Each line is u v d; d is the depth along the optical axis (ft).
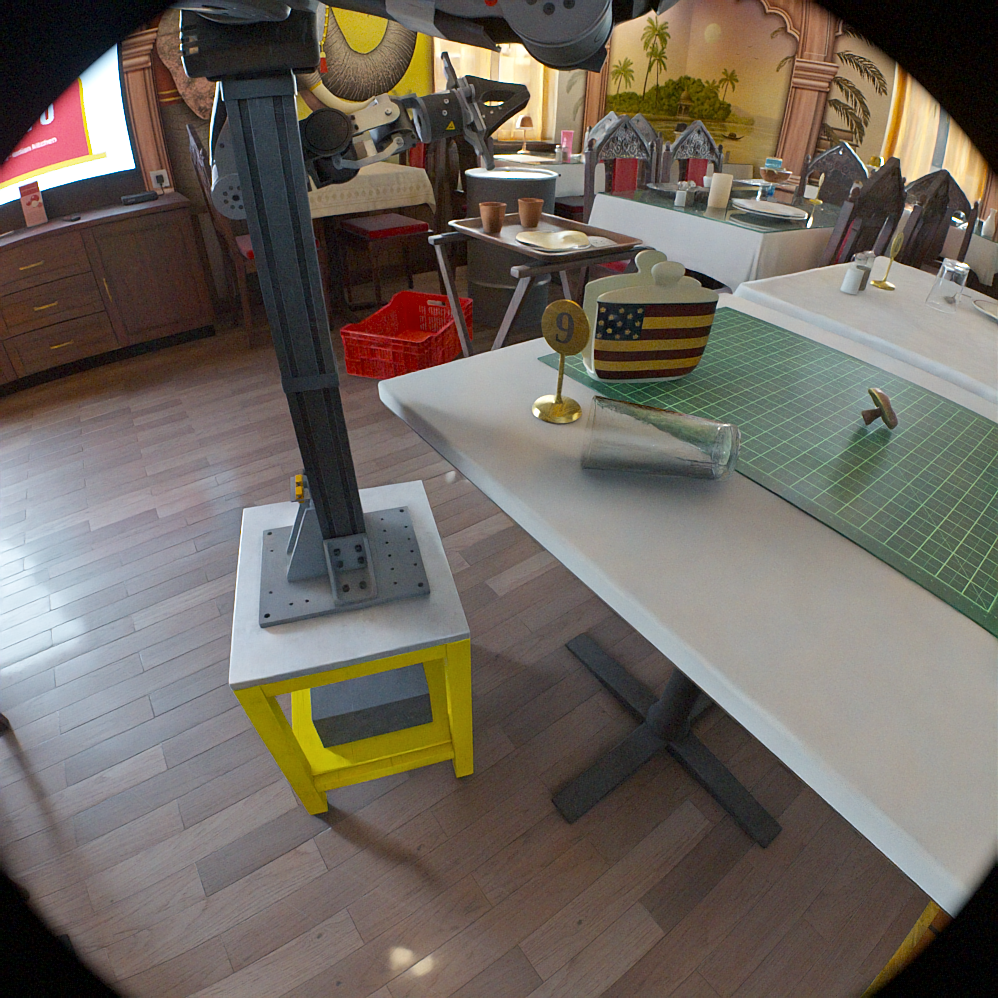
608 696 3.820
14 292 6.646
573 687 3.874
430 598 2.486
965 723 1.030
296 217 1.594
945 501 1.639
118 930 2.506
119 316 7.734
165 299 8.023
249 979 2.421
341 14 8.043
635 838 3.067
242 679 2.127
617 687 3.755
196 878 2.795
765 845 2.958
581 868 2.938
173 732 3.495
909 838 0.859
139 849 2.882
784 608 1.293
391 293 10.745
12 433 6.541
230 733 3.519
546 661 4.042
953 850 0.825
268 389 7.411
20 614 4.204
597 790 3.217
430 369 2.301
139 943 2.474
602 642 4.187
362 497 3.063
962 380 2.463
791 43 10.270
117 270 7.371
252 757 3.398
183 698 3.704
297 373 1.919
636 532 1.503
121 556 4.799
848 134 10.343
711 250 5.565
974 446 1.930
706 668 1.174
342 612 2.412
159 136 7.636
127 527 5.117
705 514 1.571
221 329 9.240
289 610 2.372
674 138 13.850
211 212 8.069
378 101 1.984
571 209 10.794
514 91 2.151
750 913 2.718
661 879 2.883
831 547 1.468
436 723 3.122
